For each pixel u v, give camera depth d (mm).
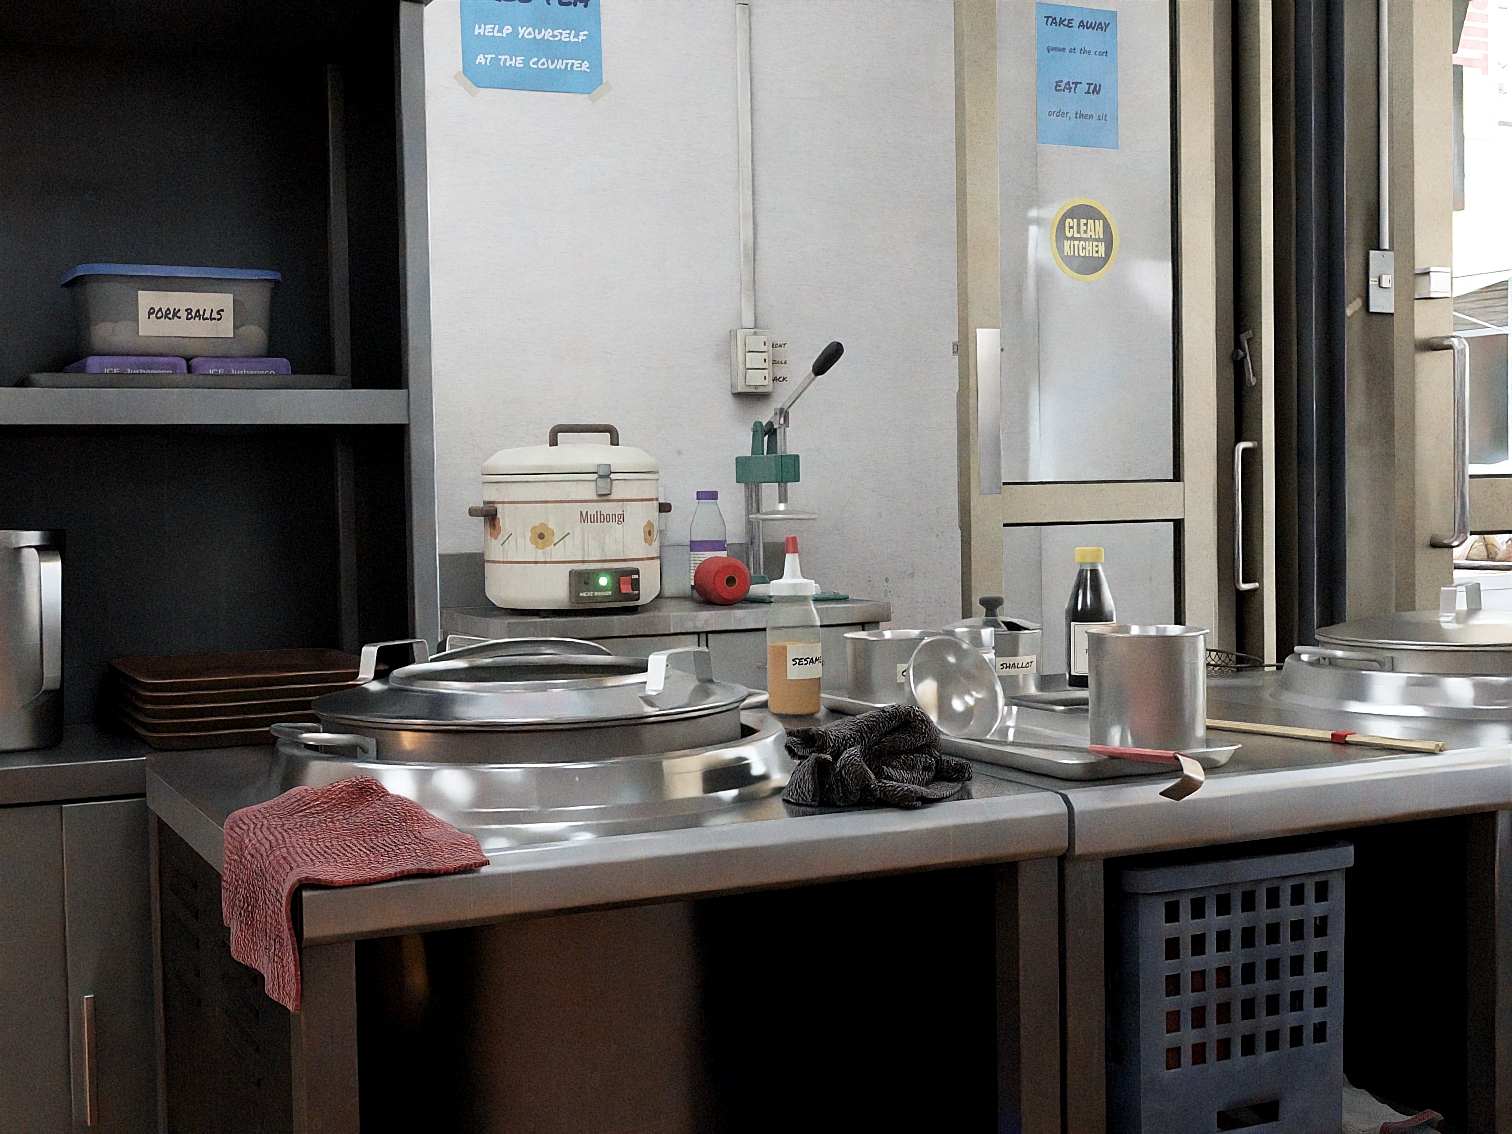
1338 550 3626
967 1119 1532
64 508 2025
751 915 1881
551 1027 1371
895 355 3857
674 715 1403
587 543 3158
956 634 1823
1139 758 1426
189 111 2068
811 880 1315
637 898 1257
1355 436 3669
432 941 1377
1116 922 1498
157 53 2052
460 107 3451
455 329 3460
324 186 2134
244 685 1825
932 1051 1577
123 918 1768
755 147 3708
